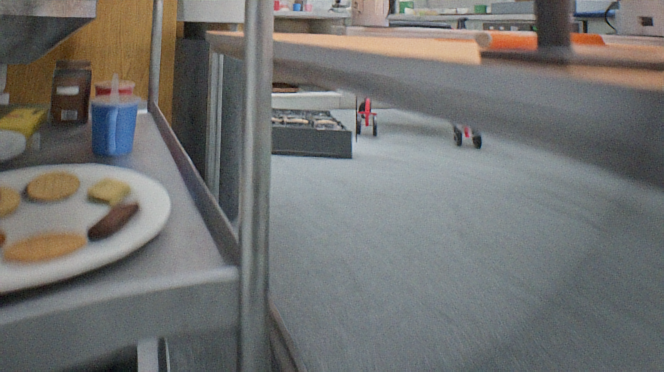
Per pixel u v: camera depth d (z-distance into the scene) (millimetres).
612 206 1805
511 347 1015
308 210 1498
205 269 371
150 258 385
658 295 1330
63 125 859
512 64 288
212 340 906
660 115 217
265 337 319
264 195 325
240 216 329
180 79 1355
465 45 660
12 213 453
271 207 1513
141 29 1711
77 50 1646
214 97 1105
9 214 450
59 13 1110
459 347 978
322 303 1020
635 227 1673
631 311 1234
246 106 332
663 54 657
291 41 608
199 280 316
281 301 1016
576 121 252
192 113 1318
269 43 336
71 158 655
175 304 311
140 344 305
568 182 1974
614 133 239
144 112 998
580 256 1398
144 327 305
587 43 897
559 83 249
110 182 508
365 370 888
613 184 2049
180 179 580
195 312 314
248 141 329
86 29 1659
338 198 1612
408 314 1024
